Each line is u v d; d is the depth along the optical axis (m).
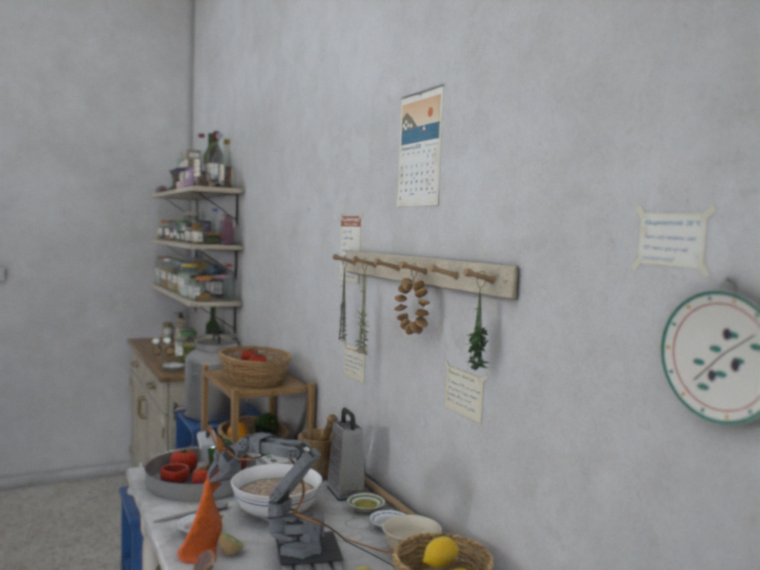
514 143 1.424
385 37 1.934
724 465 0.998
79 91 3.883
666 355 1.064
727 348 0.984
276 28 2.776
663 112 1.090
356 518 1.766
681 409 1.063
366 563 1.528
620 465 1.173
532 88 1.373
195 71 4.110
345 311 2.084
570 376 1.280
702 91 1.027
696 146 1.037
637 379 1.139
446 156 1.655
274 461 2.115
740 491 0.975
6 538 3.270
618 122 1.174
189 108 4.176
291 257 2.629
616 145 1.178
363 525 1.725
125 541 2.945
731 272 0.986
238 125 3.280
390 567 1.513
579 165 1.257
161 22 4.058
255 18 3.029
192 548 1.536
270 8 2.843
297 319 2.574
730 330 0.979
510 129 1.436
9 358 3.831
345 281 2.184
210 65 3.774
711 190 1.015
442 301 1.674
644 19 1.123
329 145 2.295
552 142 1.321
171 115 4.130
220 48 3.578
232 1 3.366
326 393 2.327
